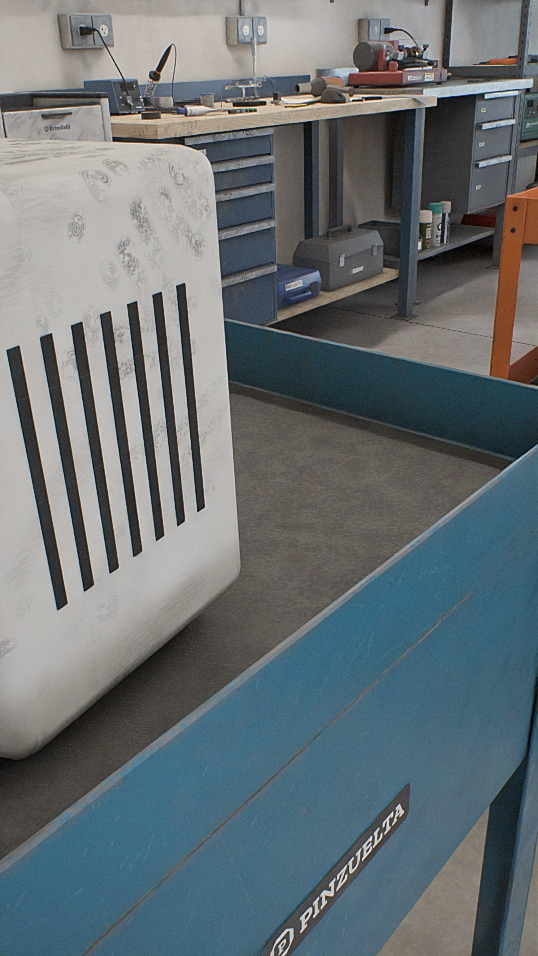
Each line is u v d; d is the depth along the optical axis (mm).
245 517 416
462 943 1114
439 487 438
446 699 376
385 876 378
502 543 376
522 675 455
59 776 269
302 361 546
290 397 564
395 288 4200
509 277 1444
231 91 3356
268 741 264
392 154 4362
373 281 3523
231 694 241
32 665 243
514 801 569
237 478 455
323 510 420
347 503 426
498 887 611
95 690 270
